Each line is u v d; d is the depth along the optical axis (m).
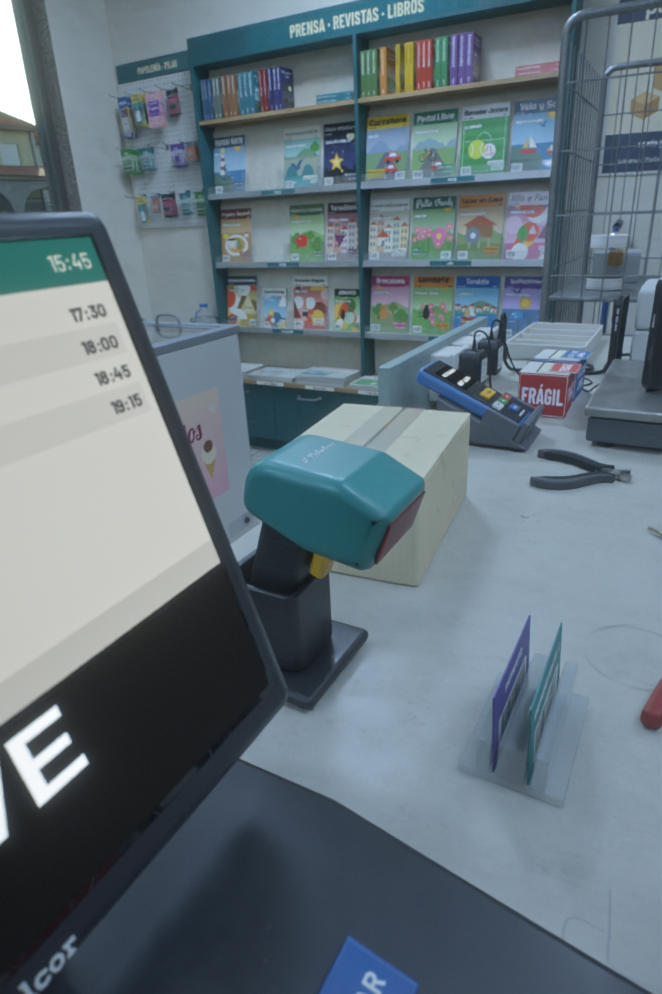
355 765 0.372
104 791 0.197
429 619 0.504
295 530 0.370
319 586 0.433
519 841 0.322
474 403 0.853
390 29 2.589
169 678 0.224
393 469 0.377
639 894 0.293
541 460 0.811
